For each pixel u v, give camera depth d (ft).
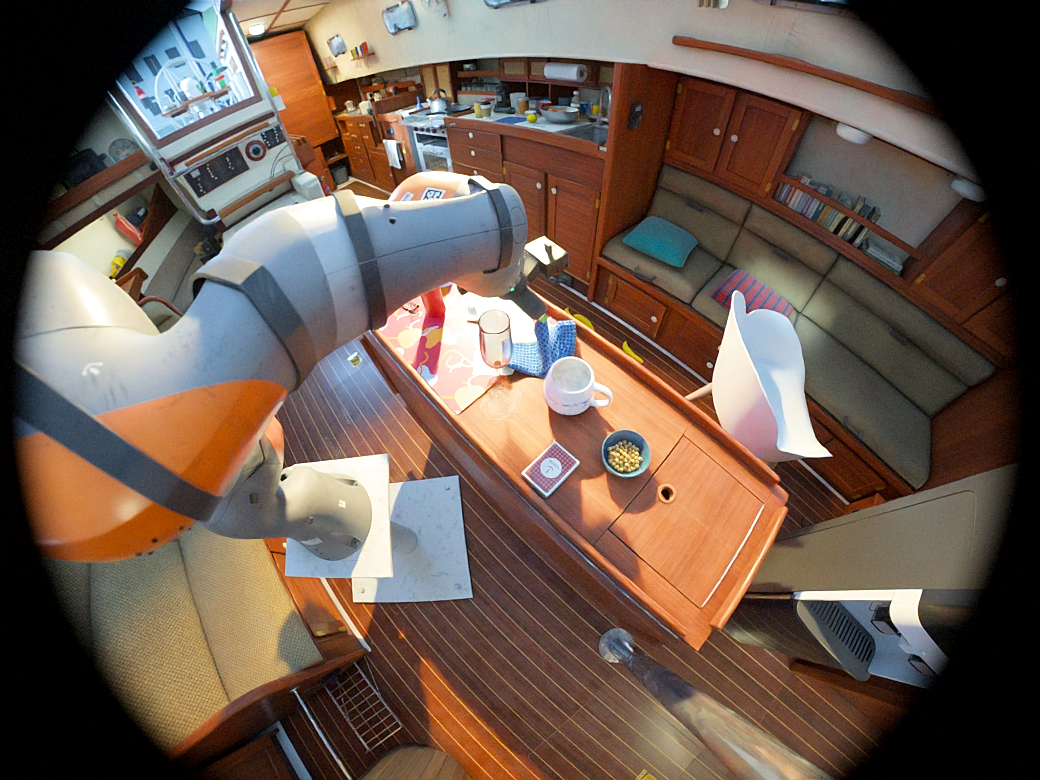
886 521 1.433
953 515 0.964
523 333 2.510
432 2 3.269
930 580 0.871
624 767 2.267
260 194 5.520
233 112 4.293
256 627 2.160
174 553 2.389
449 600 3.536
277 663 2.000
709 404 4.830
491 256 1.020
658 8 2.105
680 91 3.392
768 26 1.632
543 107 4.466
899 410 3.019
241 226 5.719
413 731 2.584
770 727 2.249
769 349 3.334
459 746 2.499
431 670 3.036
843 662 1.368
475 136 5.071
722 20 1.842
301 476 1.916
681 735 2.398
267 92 4.172
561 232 5.437
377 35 4.941
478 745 2.510
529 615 3.416
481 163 5.530
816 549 1.987
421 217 0.802
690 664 2.877
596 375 2.319
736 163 3.616
